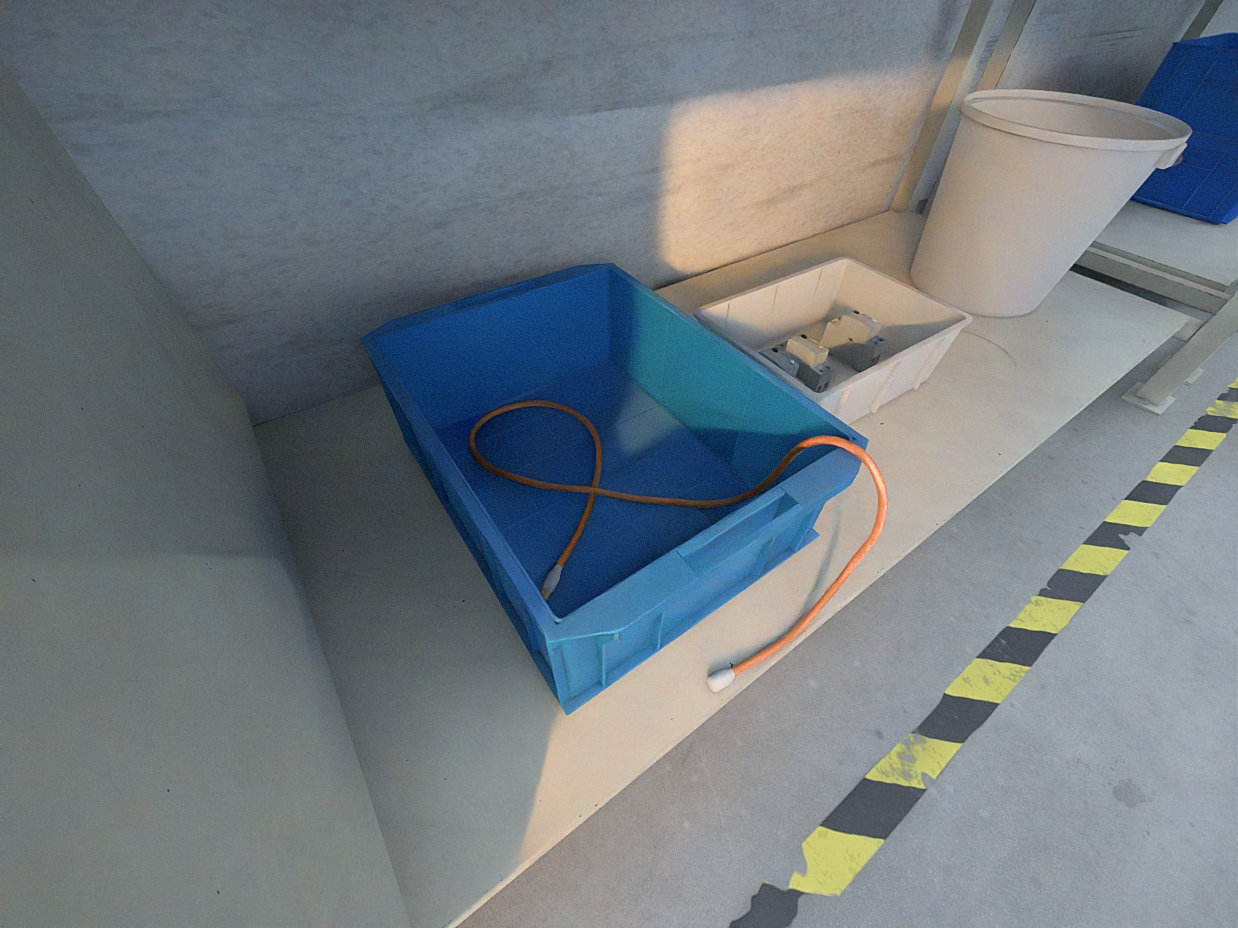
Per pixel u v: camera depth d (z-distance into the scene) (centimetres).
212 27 43.6
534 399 63.6
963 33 92.7
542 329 59.5
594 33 61.3
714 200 88.9
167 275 52.0
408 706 39.7
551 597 45.1
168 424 30.0
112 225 40.0
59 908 10.3
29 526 14.9
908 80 99.0
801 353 63.3
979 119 69.0
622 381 66.5
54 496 16.7
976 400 67.8
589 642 34.0
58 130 42.2
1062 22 117.4
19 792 10.7
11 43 38.3
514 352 59.2
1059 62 127.4
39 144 32.8
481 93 58.3
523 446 57.9
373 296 65.2
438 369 54.7
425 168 59.6
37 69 39.7
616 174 74.7
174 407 32.6
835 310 78.0
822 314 78.7
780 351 62.3
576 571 47.0
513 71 58.8
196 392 39.4
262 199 52.7
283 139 50.7
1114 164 63.7
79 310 25.9
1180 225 111.7
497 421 60.6
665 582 31.5
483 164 63.1
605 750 38.0
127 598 17.7
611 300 62.5
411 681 41.0
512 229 70.5
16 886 9.8
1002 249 74.7
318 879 20.7
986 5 88.6
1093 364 74.2
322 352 65.8
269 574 34.3
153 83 43.6
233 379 61.6
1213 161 108.7
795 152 93.2
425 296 69.2
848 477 37.9
